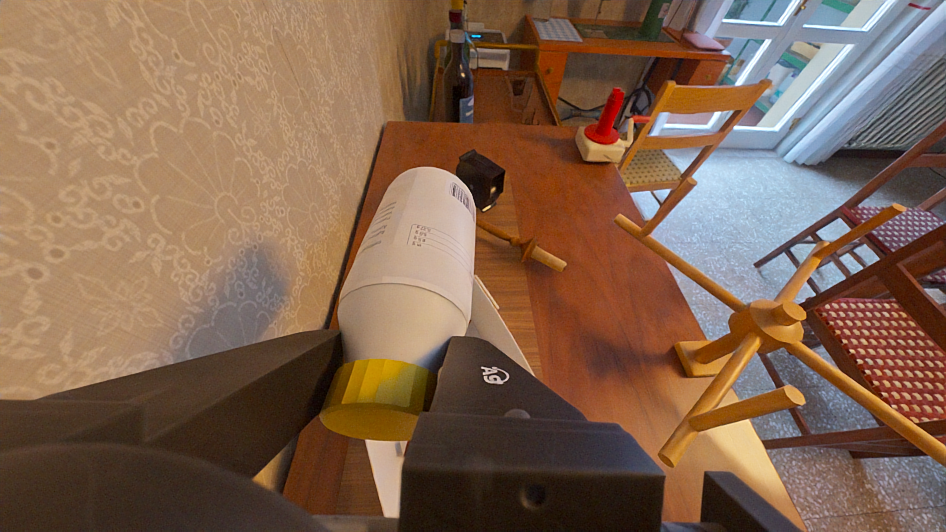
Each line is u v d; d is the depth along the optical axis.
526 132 0.632
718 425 0.190
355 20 0.474
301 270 0.306
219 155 0.204
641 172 1.257
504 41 1.372
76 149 0.129
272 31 0.264
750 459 0.290
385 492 0.209
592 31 1.379
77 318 0.128
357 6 0.484
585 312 0.377
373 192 0.487
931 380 0.775
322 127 0.357
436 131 0.611
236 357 0.083
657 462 0.283
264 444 0.074
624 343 0.355
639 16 1.532
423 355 0.107
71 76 0.127
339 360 0.115
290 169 0.289
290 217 0.288
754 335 0.255
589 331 0.361
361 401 0.087
